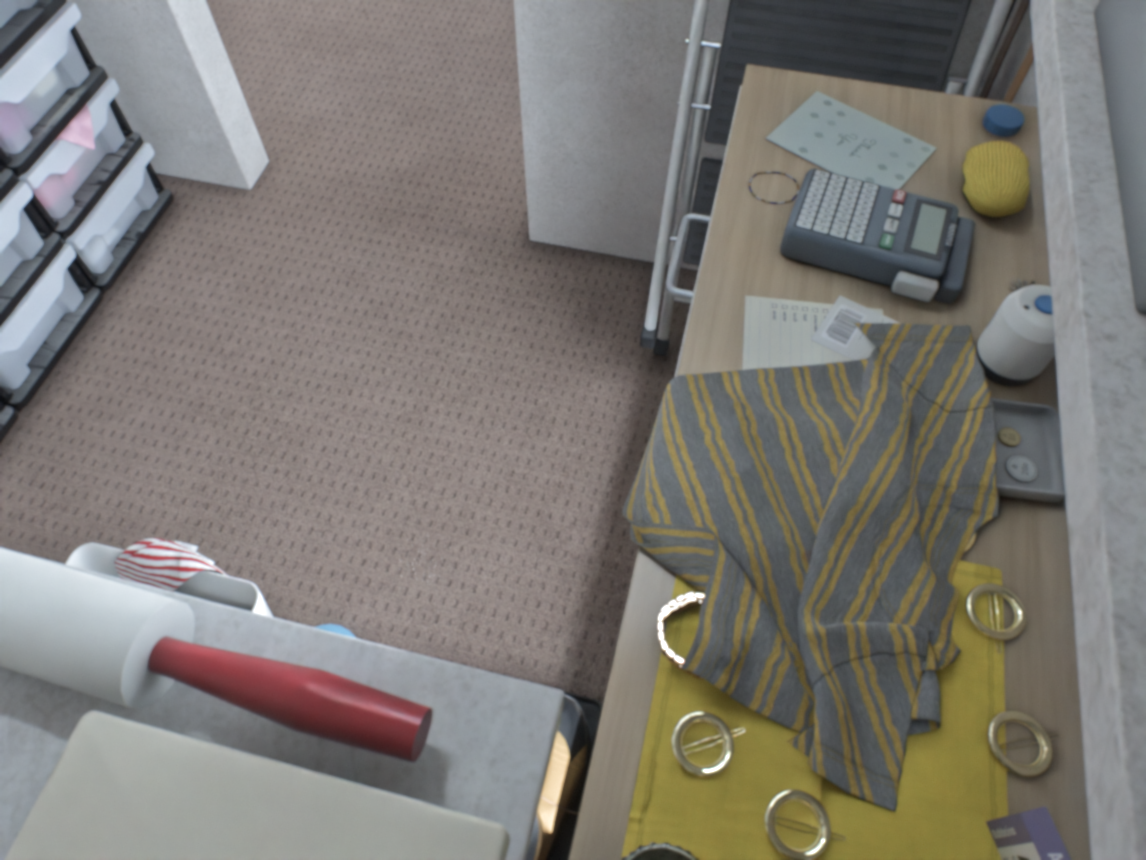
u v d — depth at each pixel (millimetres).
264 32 2402
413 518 1581
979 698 667
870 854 608
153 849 282
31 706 365
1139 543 274
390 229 1983
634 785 634
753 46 1304
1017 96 1236
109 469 1640
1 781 349
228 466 1643
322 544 1554
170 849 282
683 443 784
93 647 334
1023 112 1049
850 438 751
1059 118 391
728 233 940
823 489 749
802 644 669
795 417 788
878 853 608
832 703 639
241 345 1802
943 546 731
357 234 1975
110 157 1817
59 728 360
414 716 330
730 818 620
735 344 857
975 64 1245
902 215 890
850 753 634
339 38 2385
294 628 383
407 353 1788
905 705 656
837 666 667
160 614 347
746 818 621
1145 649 255
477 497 1604
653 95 1555
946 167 996
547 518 1580
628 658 686
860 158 1002
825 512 729
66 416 1707
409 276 1904
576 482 1621
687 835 615
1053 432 786
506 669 1429
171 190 2057
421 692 367
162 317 1844
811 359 846
